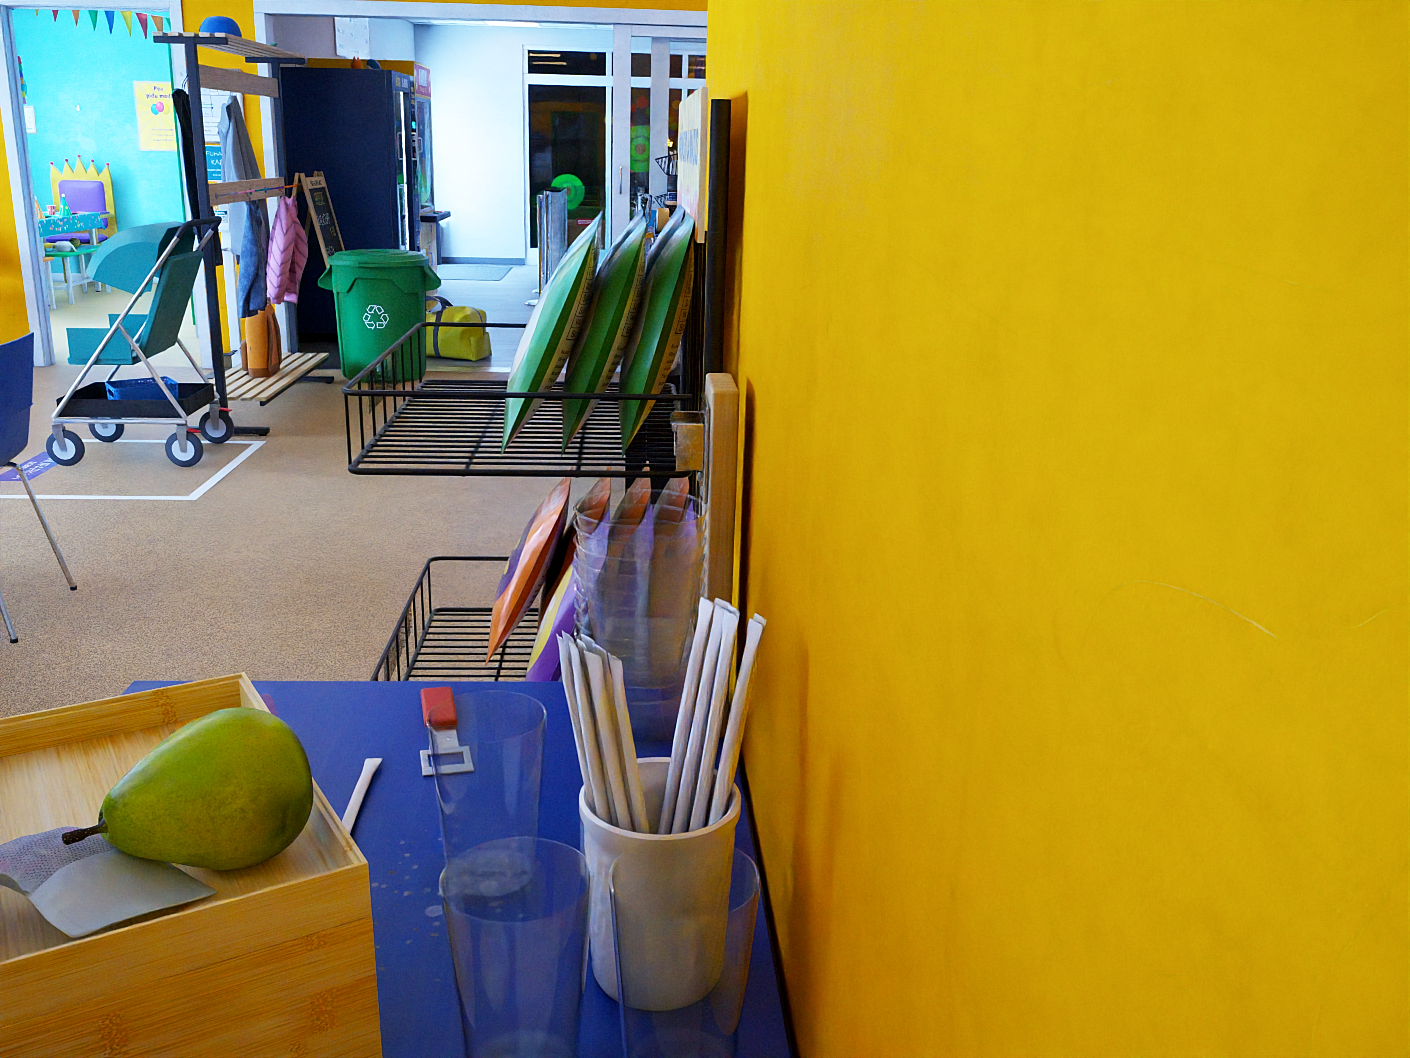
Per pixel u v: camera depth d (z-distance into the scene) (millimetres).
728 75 1224
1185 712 218
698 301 1314
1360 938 165
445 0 6975
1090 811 263
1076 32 273
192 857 579
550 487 5120
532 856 859
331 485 5060
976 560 350
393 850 861
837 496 580
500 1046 676
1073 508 274
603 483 1478
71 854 566
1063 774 279
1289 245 185
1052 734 286
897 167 455
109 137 11375
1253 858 194
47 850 566
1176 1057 220
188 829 570
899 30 453
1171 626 224
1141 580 238
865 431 513
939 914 387
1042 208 296
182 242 5417
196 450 5248
